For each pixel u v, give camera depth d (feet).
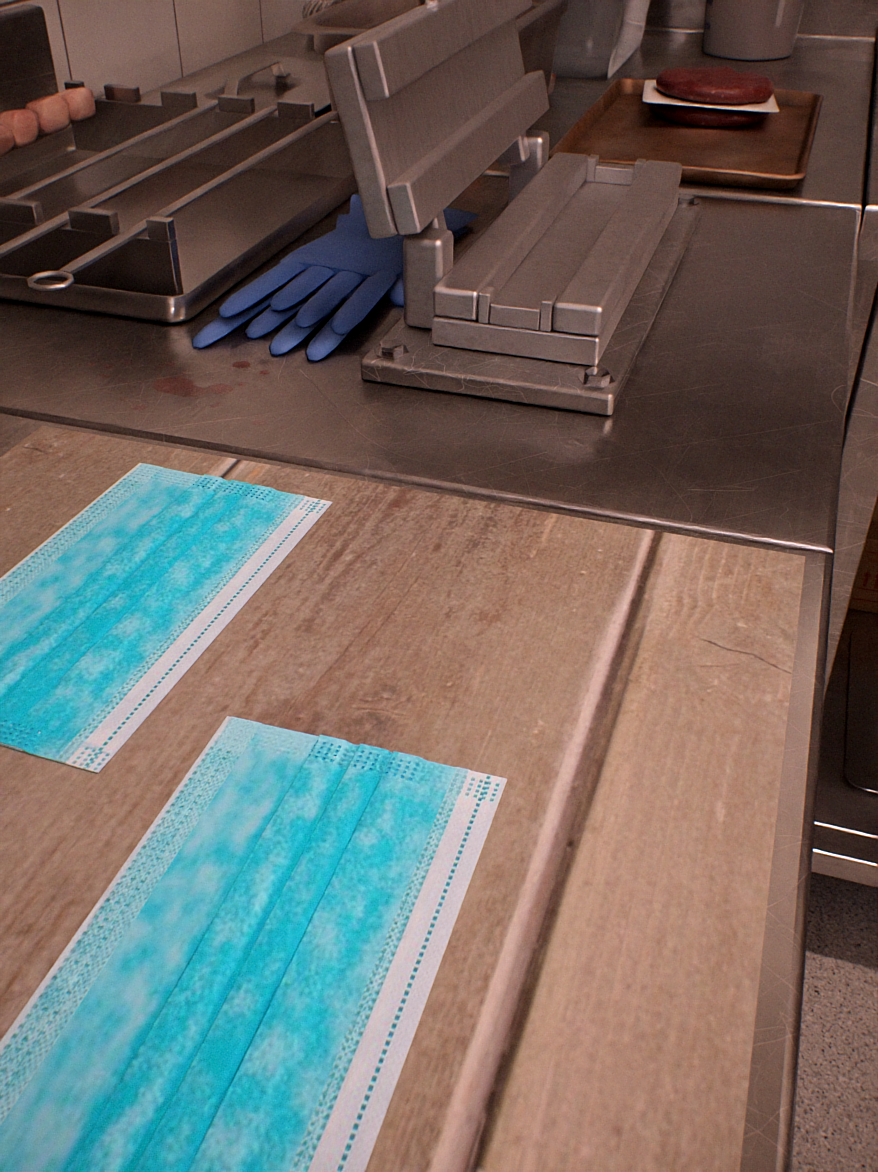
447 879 1.055
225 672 1.302
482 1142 0.856
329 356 2.048
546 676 1.300
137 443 1.751
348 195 2.786
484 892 1.046
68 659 1.307
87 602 1.400
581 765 1.182
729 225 2.661
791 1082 0.912
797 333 2.142
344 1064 0.902
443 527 1.559
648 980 0.971
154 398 1.903
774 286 2.341
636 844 1.095
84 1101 0.878
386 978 0.966
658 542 1.531
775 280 2.369
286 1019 0.930
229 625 1.375
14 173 2.928
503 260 2.050
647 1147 0.854
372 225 1.903
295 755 1.188
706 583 1.453
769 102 3.416
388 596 1.426
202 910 1.022
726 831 1.109
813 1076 4.101
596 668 1.312
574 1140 0.858
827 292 2.314
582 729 1.227
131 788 1.152
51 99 2.817
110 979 0.966
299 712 1.247
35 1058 0.907
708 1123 0.870
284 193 2.836
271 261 2.449
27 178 2.917
